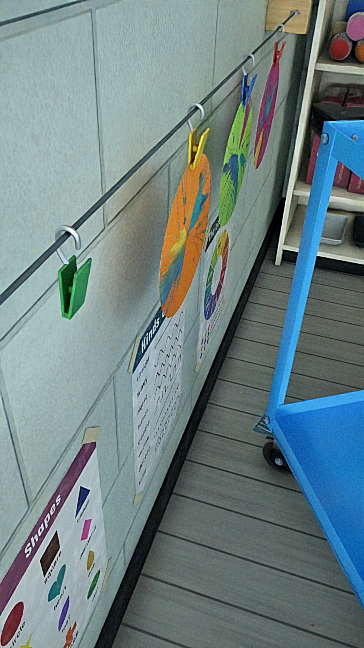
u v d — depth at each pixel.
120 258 0.603
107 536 0.810
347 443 1.158
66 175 0.442
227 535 1.154
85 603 0.773
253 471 1.286
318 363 1.597
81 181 0.470
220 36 0.797
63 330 0.502
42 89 0.381
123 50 0.492
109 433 0.707
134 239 0.633
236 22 0.870
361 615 1.034
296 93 1.931
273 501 1.224
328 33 1.806
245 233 1.488
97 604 0.843
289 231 2.045
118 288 0.618
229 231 1.232
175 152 0.711
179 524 1.170
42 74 0.377
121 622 1.008
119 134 0.525
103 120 0.485
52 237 0.442
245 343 1.657
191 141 0.558
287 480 1.269
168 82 0.626
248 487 1.250
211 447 1.338
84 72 0.433
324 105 0.862
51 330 0.478
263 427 1.240
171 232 0.565
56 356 0.500
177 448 1.208
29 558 0.542
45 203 0.420
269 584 1.074
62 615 0.684
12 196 0.375
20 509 0.499
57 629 0.677
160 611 1.026
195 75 0.721
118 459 0.775
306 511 1.206
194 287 1.009
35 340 0.454
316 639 0.997
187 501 1.216
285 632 1.005
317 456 1.128
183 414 1.192
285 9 1.075
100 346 0.604
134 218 0.618
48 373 0.492
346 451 1.141
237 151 0.811
